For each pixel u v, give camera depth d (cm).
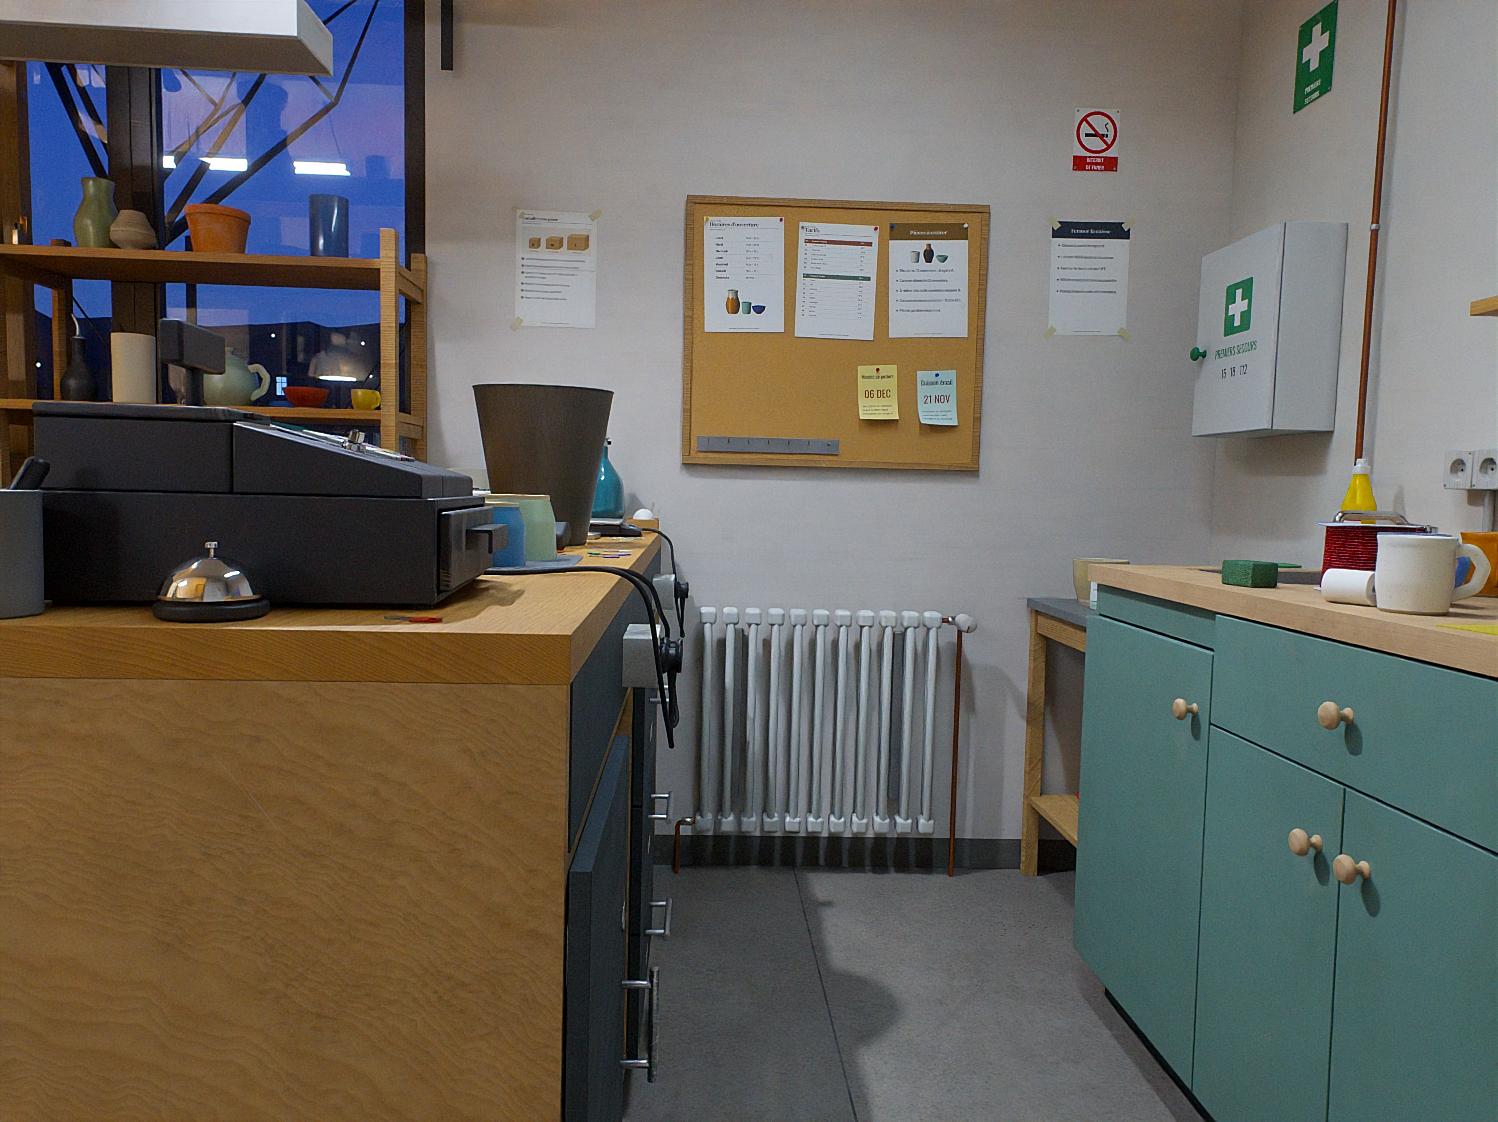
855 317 276.6
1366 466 208.2
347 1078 82.4
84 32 206.0
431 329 274.3
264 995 81.7
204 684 79.9
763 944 238.1
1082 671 287.2
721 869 284.0
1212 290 257.2
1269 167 261.4
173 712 80.0
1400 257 212.0
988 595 284.7
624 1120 171.4
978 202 277.4
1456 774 111.0
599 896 89.8
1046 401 281.7
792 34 272.6
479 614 91.6
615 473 265.9
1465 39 196.3
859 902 263.7
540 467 192.3
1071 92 276.4
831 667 284.4
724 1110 174.7
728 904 260.3
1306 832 137.2
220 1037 81.8
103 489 90.0
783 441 277.9
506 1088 83.0
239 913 81.2
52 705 79.6
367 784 80.9
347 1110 82.6
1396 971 119.8
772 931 245.1
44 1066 81.5
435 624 84.5
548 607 98.0
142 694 79.8
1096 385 281.9
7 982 80.9
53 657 79.4
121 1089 81.8
